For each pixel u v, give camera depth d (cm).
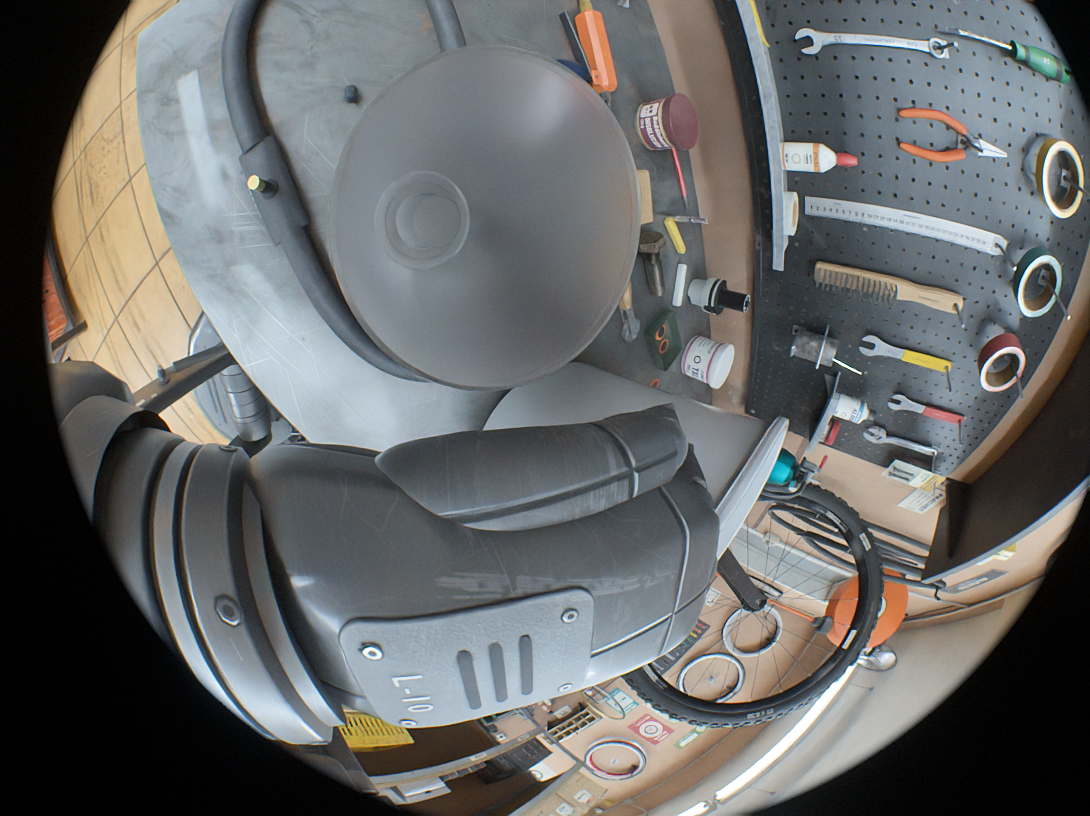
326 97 14.0
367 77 15.6
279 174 12.5
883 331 33.5
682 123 32.7
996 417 15.2
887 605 28.9
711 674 126.3
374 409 22.0
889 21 12.0
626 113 34.0
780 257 35.6
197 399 34.8
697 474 7.5
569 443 5.3
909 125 18.0
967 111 10.1
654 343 45.6
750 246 48.6
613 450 5.4
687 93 40.3
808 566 118.4
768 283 47.8
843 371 42.8
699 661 148.5
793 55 24.4
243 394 41.0
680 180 43.6
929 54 10.5
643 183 35.2
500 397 31.0
